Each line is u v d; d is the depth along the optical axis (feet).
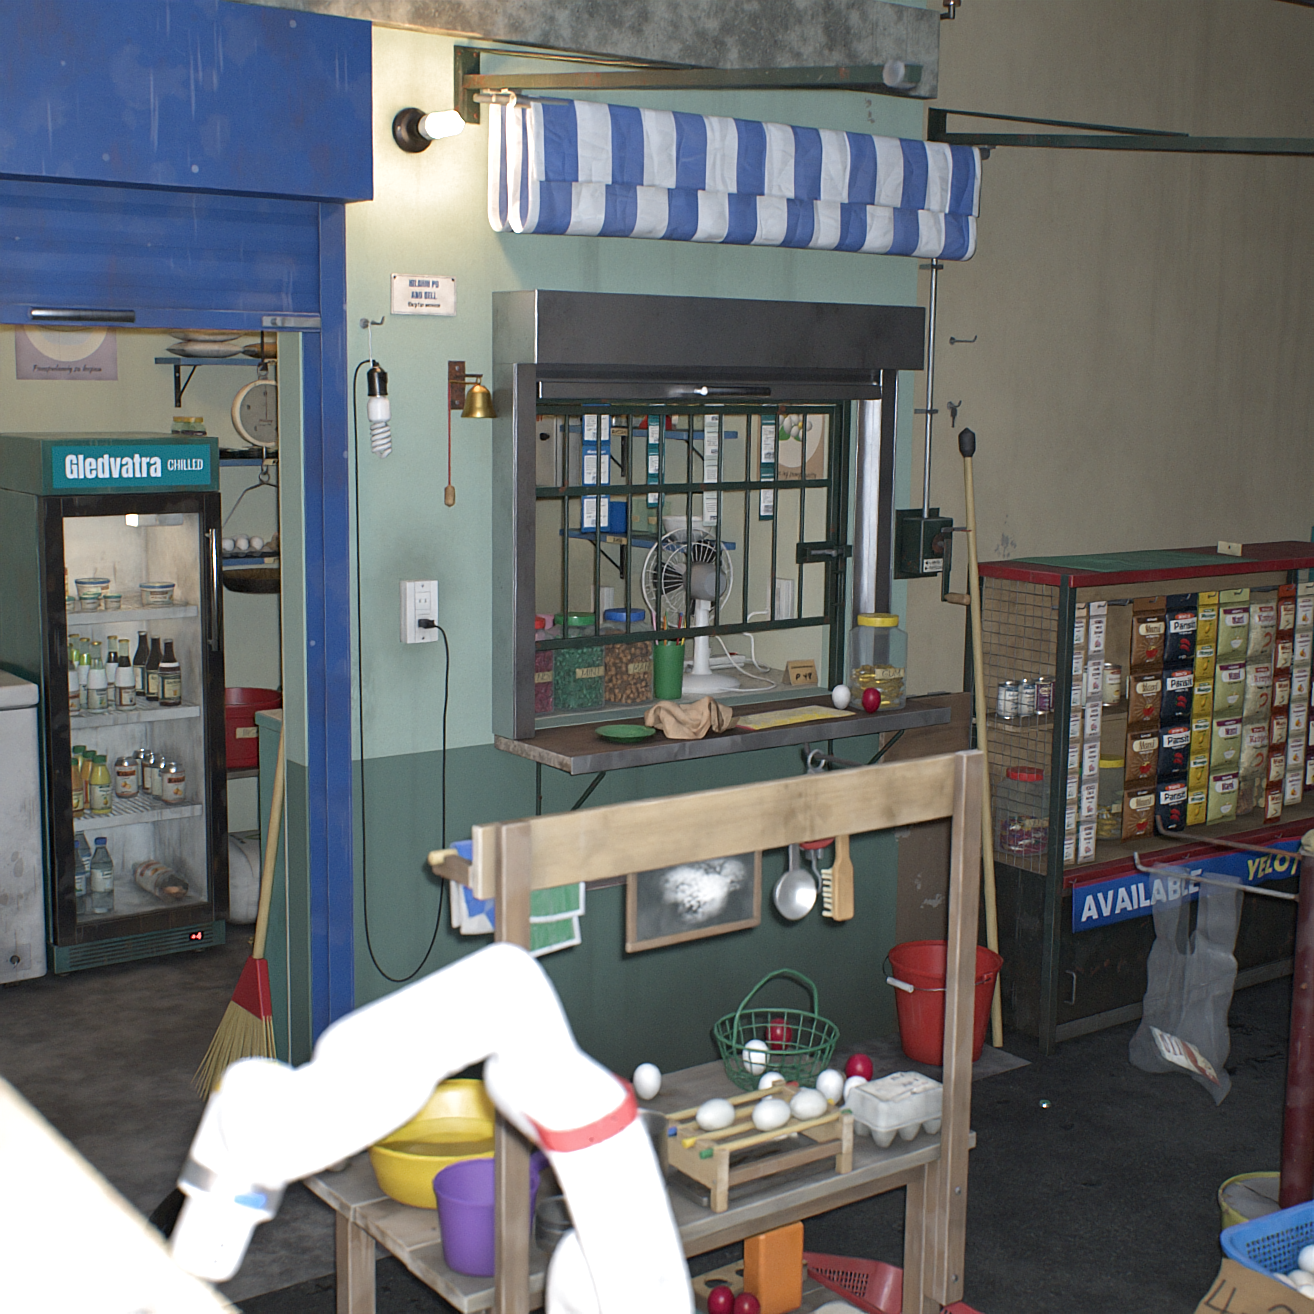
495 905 7.369
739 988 14.713
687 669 15.239
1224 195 16.994
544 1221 7.927
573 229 12.298
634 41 12.814
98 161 10.256
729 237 13.028
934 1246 9.200
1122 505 16.702
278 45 10.785
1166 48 16.278
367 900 12.613
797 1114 8.679
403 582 12.392
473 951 13.176
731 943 14.603
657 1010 14.244
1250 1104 14.360
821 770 9.460
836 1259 10.742
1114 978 15.741
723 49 13.267
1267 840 16.735
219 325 11.158
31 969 16.522
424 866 12.847
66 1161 2.513
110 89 10.245
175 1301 2.140
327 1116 4.614
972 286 15.250
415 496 12.439
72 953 16.834
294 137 10.914
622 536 16.960
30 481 16.271
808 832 8.332
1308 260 17.854
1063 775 14.993
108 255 10.771
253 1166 4.556
